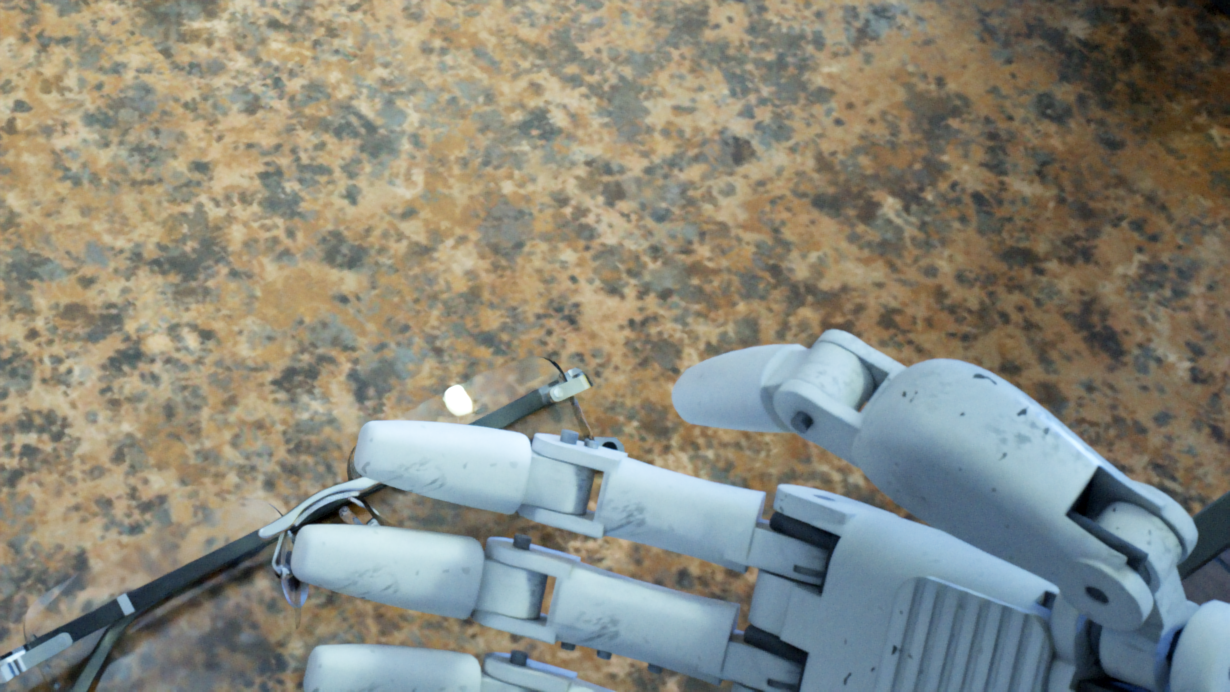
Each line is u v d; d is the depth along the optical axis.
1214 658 0.479
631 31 0.730
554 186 0.700
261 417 0.660
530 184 0.700
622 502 0.550
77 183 0.702
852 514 0.535
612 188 0.699
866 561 0.526
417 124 0.712
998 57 0.723
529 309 0.677
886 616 0.519
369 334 0.673
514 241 0.689
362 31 0.730
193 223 0.694
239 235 0.691
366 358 0.669
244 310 0.678
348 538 0.547
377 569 0.548
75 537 0.641
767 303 0.678
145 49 0.727
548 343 0.671
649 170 0.702
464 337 0.673
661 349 0.670
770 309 0.677
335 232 0.692
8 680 0.600
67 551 0.639
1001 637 0.502
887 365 0.501
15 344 0.673
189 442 0.656
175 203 0.697
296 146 0.708
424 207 0.696
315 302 0.679
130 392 0.664
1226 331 0.672
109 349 0.672
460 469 0.548
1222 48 0.724
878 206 0.695
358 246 0.689
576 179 0.701
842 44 0.726
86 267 0.686
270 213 0.695
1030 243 0.688
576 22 0.732
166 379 0.666
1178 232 0.689
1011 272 0.682
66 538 0.641
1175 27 0.729
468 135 0.709
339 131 0.711
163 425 0.659
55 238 0.691
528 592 0.555
